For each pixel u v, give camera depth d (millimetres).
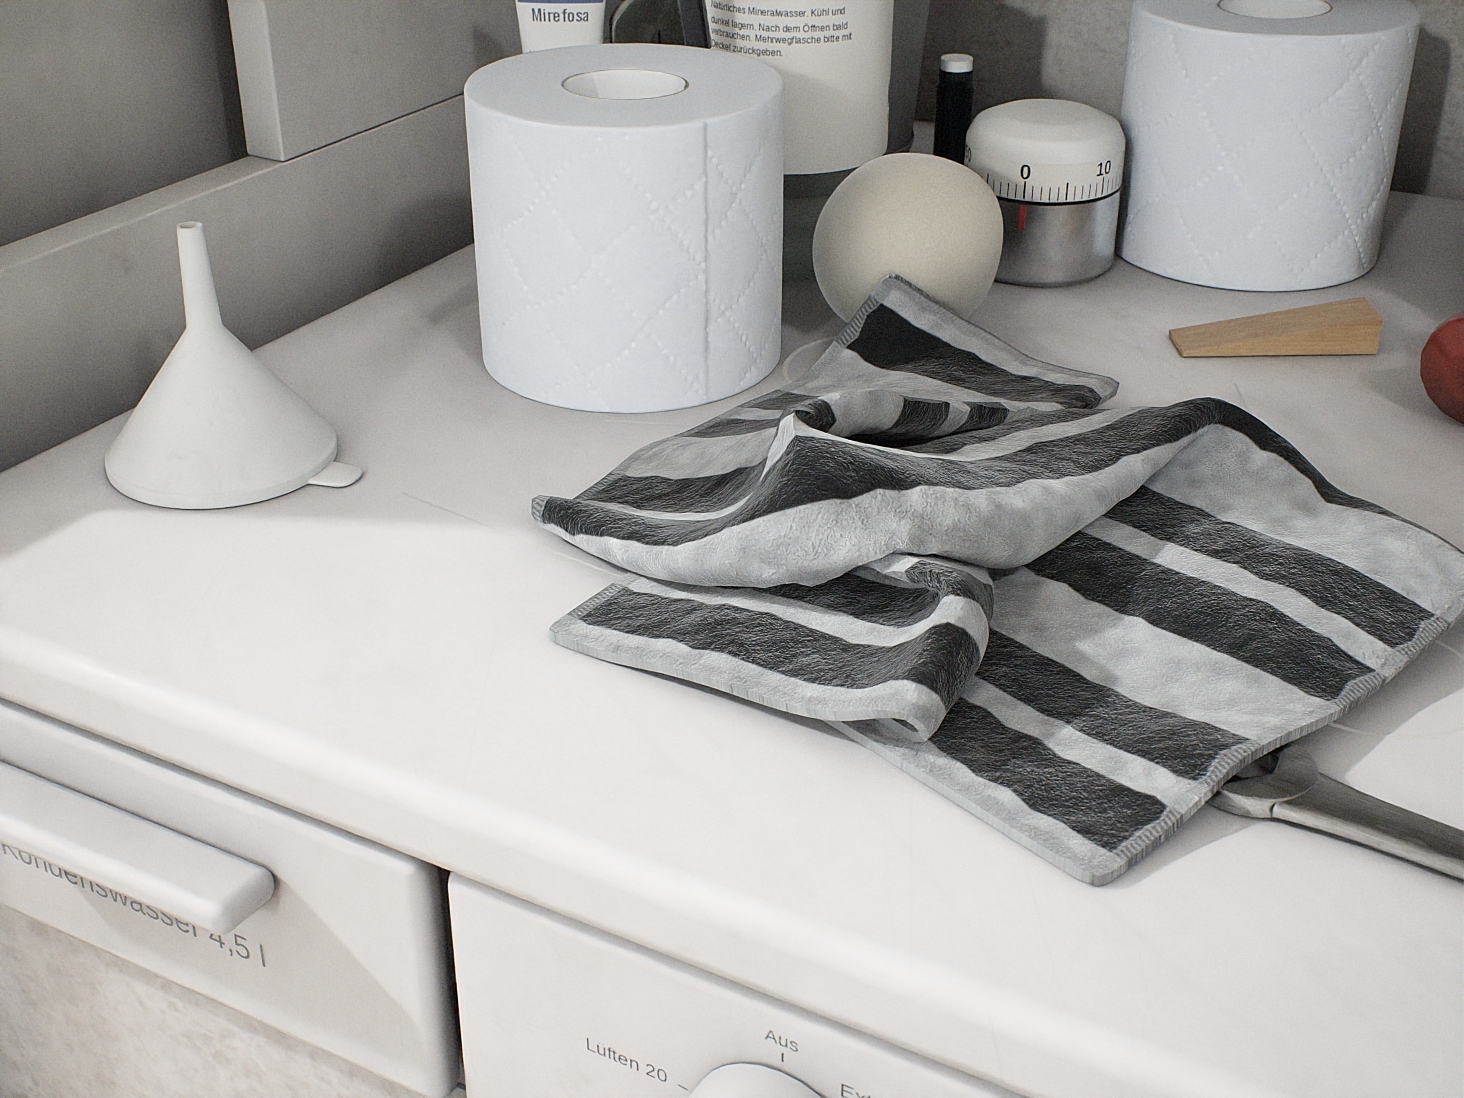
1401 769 444
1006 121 713
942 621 453
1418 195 827
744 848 417
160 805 496
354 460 591
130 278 637
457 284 730
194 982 525
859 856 414
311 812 460
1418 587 494
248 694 472
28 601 513
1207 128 701
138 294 642
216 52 701
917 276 634
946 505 487
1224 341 666
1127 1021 369
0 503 565
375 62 721
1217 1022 369
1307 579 494
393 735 456
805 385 635
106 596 516
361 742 453
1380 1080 355
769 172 614
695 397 626
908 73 819
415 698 470
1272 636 475
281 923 491
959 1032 380
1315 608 484
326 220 718
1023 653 483
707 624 485
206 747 469
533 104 600
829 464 485
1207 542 513
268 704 468
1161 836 415
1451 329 600
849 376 638
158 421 565
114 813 501
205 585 521
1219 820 426
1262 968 383
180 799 490
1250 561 502
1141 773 432
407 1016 480
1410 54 703
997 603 506
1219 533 517
